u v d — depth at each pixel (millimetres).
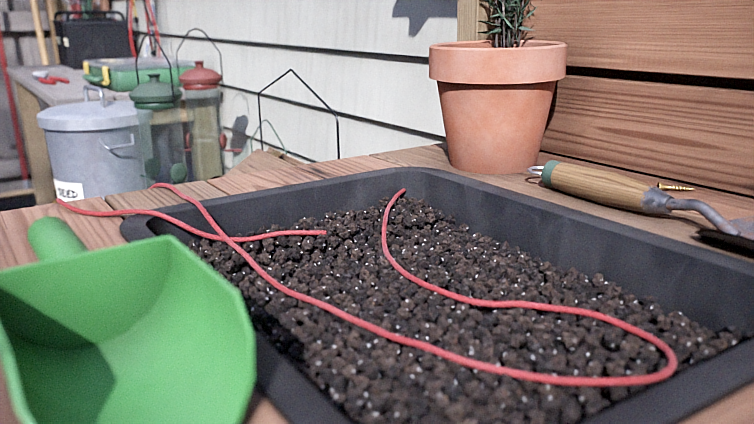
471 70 633
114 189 1291
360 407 343
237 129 1707
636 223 521
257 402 295
